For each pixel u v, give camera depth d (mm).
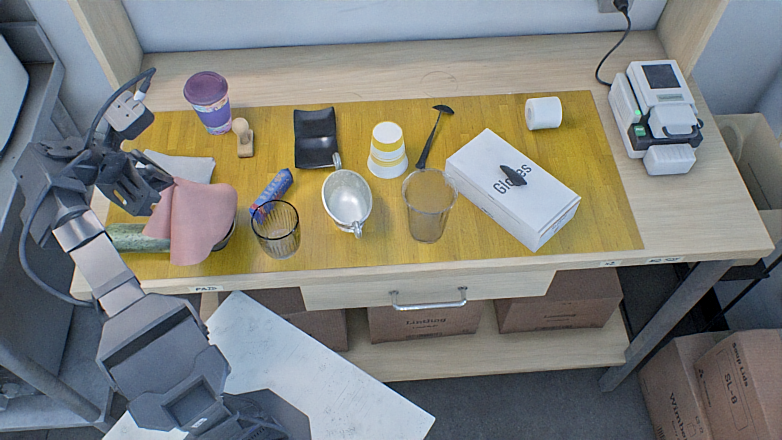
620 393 1867
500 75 1351
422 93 1321
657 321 1472
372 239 1117
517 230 1098
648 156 1187
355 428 998
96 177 785
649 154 1182
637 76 1203
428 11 1357
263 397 1017
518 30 1419
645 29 1443
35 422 1524
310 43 1408
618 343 1698
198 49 1399
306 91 1324
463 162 1136
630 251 1106
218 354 602
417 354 1680
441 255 1099
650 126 1182
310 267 1085
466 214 1148
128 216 1144
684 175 1200
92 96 1495
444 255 1099
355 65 1368
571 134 1256
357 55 1386
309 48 1398
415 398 1858
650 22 1426
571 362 1668
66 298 650
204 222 972
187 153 1227
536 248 1089
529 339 1704
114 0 1236
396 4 1335
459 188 1166
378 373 1651
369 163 1202
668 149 1172
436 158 1221
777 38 1495
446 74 1353
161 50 1394
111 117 773
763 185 1482
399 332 1640
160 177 861
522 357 1676
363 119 1278
